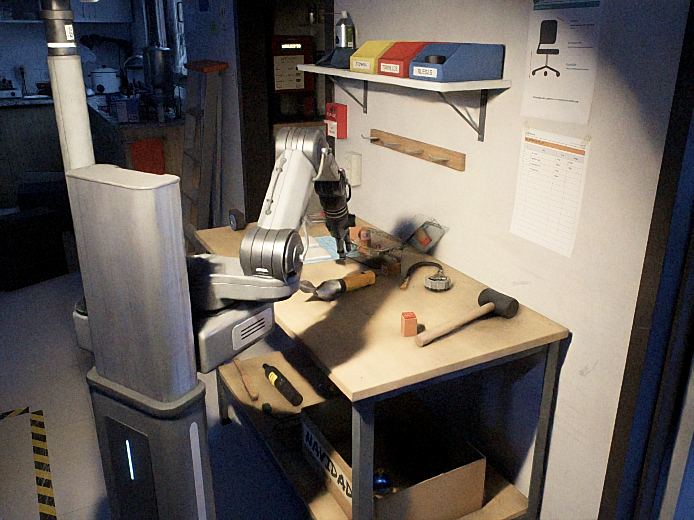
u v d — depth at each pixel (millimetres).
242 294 1136
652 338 1338
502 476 1835
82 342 1180
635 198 1318
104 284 1031
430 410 1860
